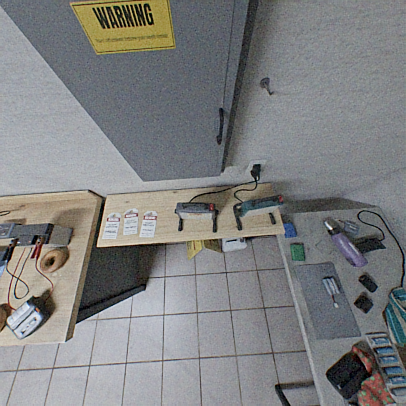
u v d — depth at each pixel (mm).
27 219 786
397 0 245
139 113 290
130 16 176
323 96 389
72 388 1171
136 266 1377
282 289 1383
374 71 341
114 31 186
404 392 577
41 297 642
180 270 1474
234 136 497
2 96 338
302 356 1199
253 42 281
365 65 329
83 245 723
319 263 782
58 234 680
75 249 717
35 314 579
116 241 725
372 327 673
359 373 564
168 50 206
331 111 432
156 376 1182
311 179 830
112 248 1040
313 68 328
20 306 584
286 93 375
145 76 233
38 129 423
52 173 620
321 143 558
